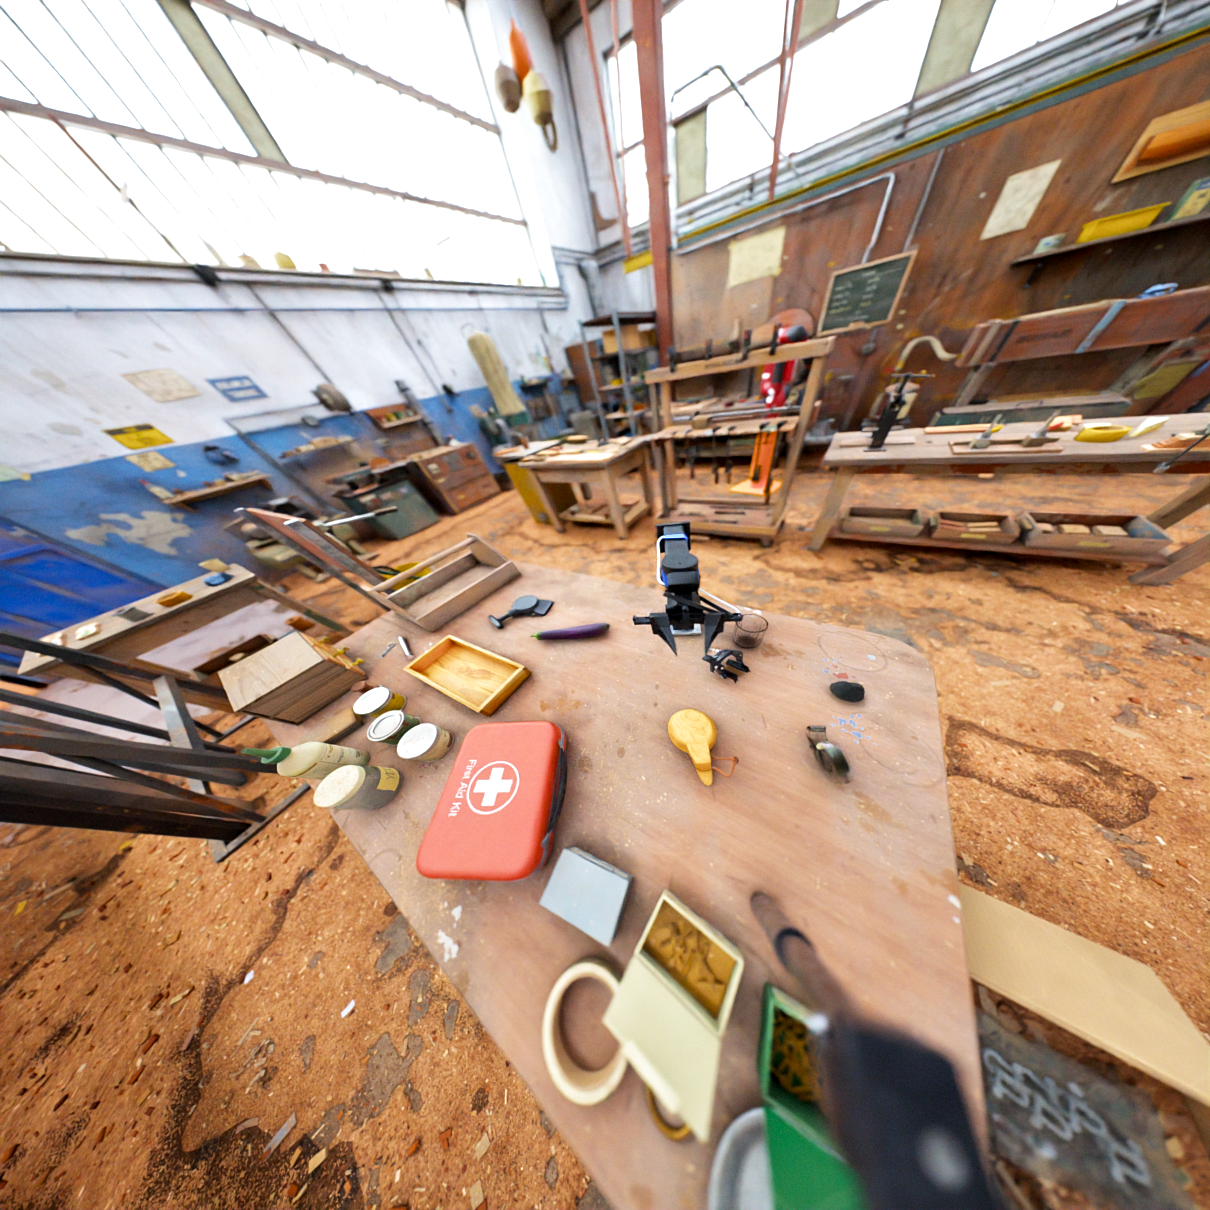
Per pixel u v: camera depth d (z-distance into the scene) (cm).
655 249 276.3
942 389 268.9
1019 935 39.2
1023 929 39.7
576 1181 57.3
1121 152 167.9
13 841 131.1
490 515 372.9
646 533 262.1
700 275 278.7
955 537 162.3
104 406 212.9
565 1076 29.8
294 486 301.9
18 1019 86.7
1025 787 91.1
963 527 170.6
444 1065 69.6
